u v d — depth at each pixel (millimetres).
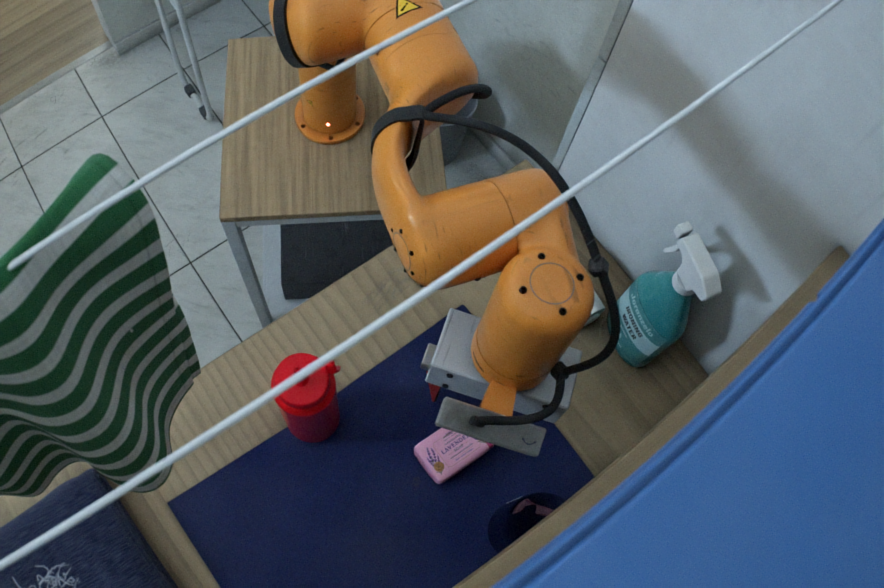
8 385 337
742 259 809
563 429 968
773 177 695
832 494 222
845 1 502
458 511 918
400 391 982
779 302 785
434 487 931
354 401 975
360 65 1389
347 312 1029
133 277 381
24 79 2270
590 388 992
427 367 715
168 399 502
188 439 949
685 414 578
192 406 968
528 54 1739
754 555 214
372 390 982
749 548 215
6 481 423
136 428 434
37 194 2095
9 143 2167
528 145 551
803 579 209
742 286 834
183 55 2311
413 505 920
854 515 218
